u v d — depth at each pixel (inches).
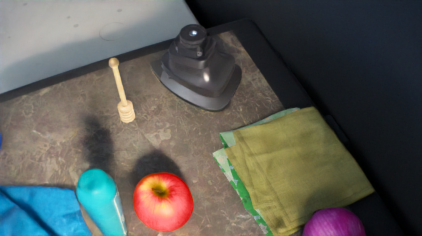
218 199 20.82
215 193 21.02
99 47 38.22
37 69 36.79
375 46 23.33
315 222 17.93
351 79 26.77
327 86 29.94
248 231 19.81
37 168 21.95
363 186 20.56
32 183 21.41
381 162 26.40
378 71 23.83
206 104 23.89
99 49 38.07
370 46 23.77
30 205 20.33
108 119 23.82
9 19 41.30
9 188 20.82
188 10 41.17
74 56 37.62
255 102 24.39
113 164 22.07
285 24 32.84
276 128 22.72
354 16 24.24
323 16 27.40
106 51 37.88
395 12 20.77
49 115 24.06
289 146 22.17
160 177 18.97
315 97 32.16
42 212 20.18
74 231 19.59
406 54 21.07
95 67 26.38
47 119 23.89
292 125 22.79
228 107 24.20
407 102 22.23
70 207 20.41
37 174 21.73
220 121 23.62
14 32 40.00
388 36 21.96
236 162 21.74
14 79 36.15
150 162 22.12
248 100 24.48
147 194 18.34
